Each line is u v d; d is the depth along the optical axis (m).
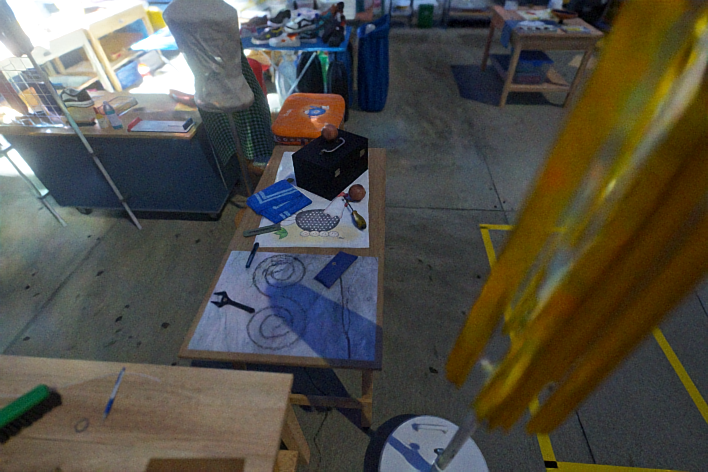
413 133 3.381
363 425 1.459
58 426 0.853
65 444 0.824
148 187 2.232
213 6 1.502
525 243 0.377
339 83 3.224
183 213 2.541
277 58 4.511
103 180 2.217
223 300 1.111
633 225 0.284
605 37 5.654
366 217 1.407
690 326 1.824
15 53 1.640
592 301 0.333
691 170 0.231
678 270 0.297
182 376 0.940
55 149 2.070
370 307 1.095
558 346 0.392
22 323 1.883
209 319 1.070
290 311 1.087
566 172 0.310
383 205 1.464
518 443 1.440
